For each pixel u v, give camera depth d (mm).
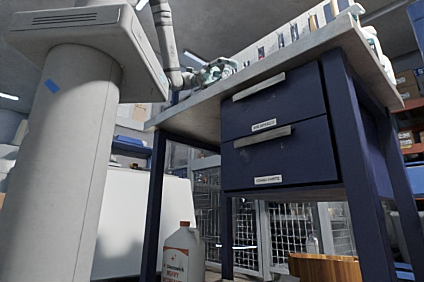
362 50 562
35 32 500
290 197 734
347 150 481
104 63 538
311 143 546
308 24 1192
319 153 527
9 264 370
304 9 3097
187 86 1047
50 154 432
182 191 2255
